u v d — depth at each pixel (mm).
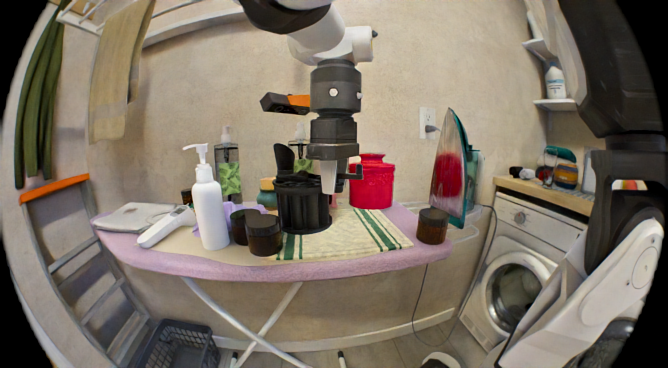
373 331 827
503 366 139
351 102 284
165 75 471
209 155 559
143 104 475
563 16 54
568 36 63
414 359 687
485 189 743
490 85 646
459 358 614
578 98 101
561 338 68
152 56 440
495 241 692
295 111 386
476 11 563
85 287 312
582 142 503
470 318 777
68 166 324
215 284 652
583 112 103
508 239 618
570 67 89
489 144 700
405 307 817
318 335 781
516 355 128
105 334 305
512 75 654
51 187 194
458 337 751
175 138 527
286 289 696
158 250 249
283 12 84
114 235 256
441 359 524
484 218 779
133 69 281
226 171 442
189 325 621
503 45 615
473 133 676
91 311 242
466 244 791
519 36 615
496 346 223
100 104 258
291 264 264
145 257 224
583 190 351
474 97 646
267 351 757
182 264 233
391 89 598
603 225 67
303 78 554
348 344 809
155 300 630
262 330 504
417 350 739
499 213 701
